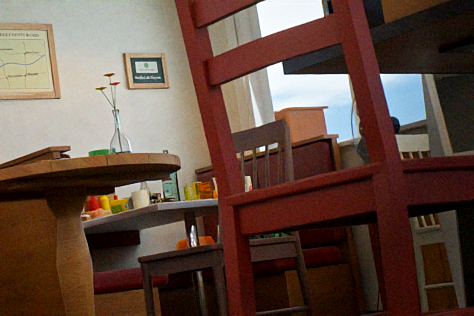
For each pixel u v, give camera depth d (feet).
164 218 21.414
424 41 8.149
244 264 7.290
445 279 20.055
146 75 24.631
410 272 6.318
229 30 24.602
